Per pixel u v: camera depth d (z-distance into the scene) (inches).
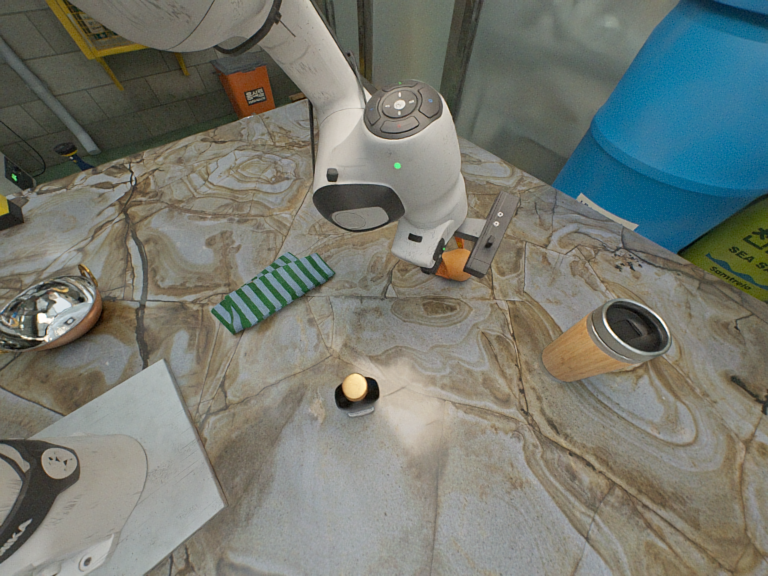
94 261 23.28
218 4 5.87
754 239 33.99
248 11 6.77
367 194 10.91
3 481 9.63
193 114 95.13
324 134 12.25
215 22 6.19
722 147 24.80
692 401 17.76
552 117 59.35
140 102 85.06
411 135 8.76
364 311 21.03
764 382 18.50
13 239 24.50
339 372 18.44
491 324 20.58
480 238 14.31
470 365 18.84
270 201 27.83
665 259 24.37
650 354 12.32
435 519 14.32
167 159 31.55
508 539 13.93
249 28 8.23
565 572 13.30
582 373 15.86
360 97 11.94
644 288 22.61
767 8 19.50
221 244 24.55
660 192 29.60
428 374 18.46
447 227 13.32
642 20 50.30
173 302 21.21
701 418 17.20
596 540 13.96
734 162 25.22
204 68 88.78
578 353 15.05
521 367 18.82
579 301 21.82
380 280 22.65
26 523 10.00
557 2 55.59
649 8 49.00
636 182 30.48
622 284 22.80
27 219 25.90
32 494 10.20
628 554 13.69
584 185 35.58
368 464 15.60
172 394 17.07
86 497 12.10
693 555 13.70
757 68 21.19
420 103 8.84
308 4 8.82
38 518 10.37
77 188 28.49
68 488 11.50
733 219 36.94
